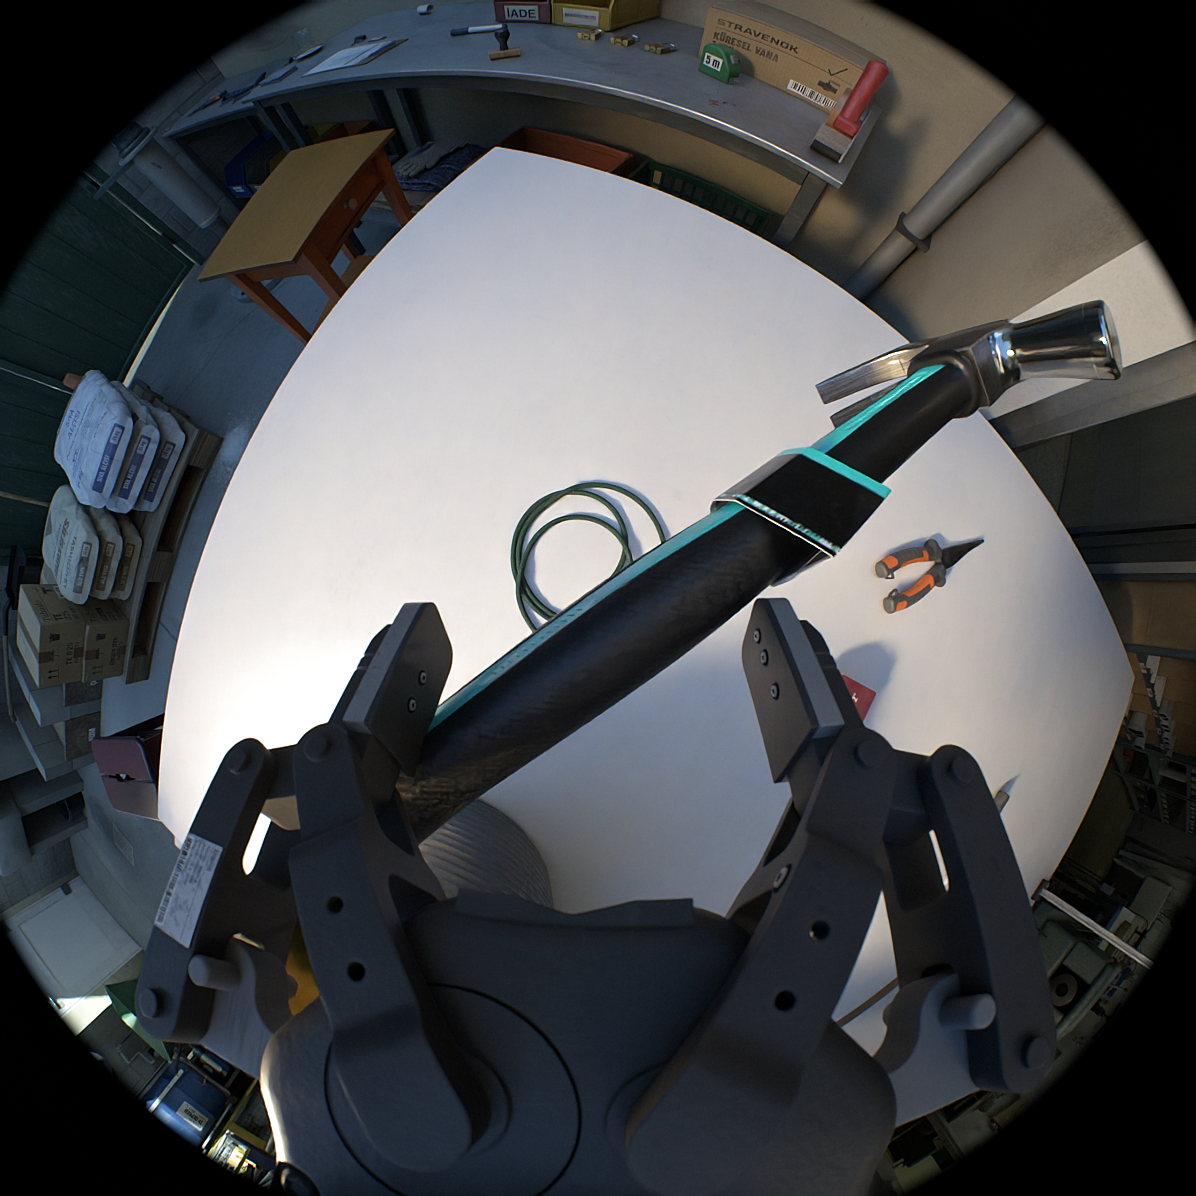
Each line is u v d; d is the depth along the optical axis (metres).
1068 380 0.264
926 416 0.084
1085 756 0.433
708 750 0.408
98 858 1.207
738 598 0.085
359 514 0.392
